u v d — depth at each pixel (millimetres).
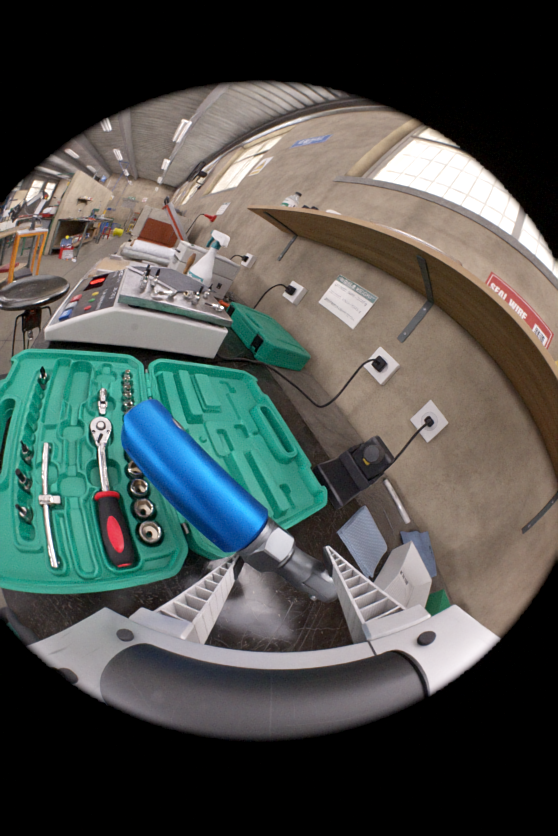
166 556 138
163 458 116
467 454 364
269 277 942
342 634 147
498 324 188
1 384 102
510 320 142
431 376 454
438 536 387
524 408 219
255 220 1044
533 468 174
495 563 191
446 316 396
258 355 562
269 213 639
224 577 97
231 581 105
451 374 406
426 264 277
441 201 247
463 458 373
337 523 301
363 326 610
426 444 464
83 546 100
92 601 79
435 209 290
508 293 142
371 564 256
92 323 232
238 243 1175
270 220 751
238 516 115
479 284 171
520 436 228
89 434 166
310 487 300
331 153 508
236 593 157
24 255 1196
